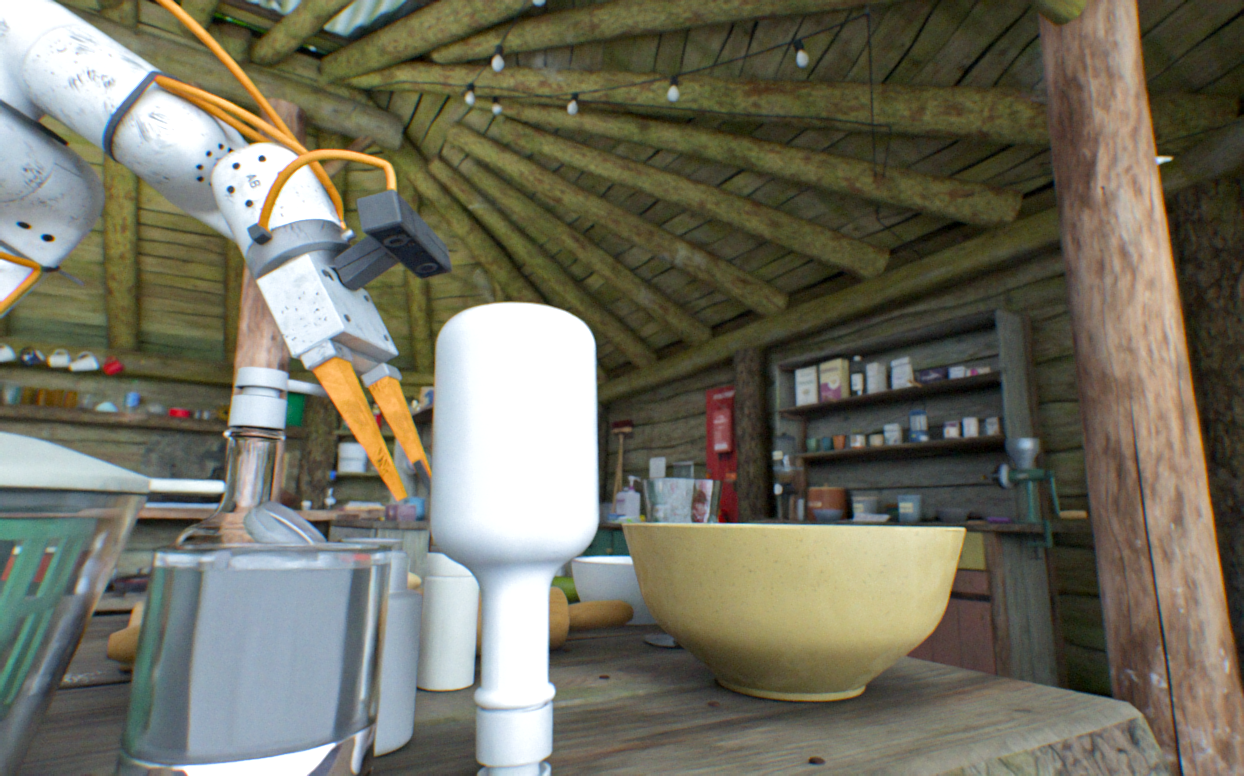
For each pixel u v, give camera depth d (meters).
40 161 0.570
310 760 0.222
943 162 3.147
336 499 5.574
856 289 3.689
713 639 0.447
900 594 0.425
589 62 3.337
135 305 4.689
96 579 4.337
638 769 0.333
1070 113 1.626
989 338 3.193
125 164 0.542
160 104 0.517
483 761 0.282
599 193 4.162
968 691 0.501
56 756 0.345
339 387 0.477
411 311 5.264
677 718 0.421
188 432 5.140
